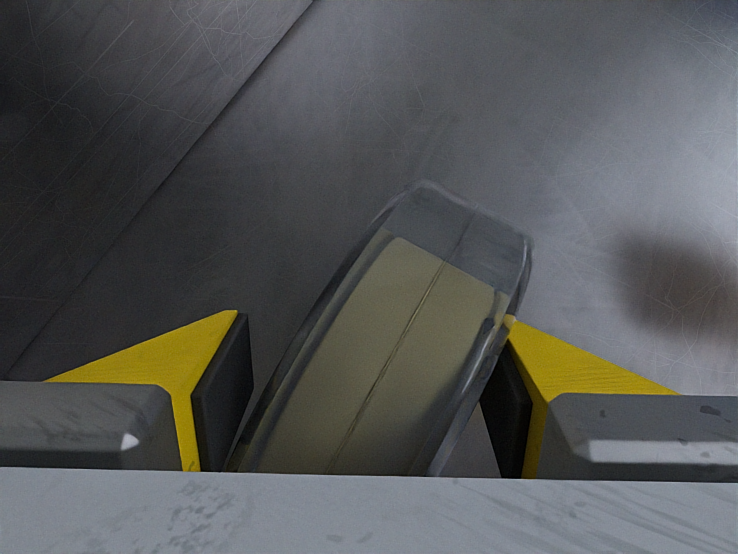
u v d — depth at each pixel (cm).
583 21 18.7
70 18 11.4
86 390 6.3
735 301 17.1
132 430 5.7
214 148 18.5
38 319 17.0
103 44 12.5
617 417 6.0
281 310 17.5
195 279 17.8
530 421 7.6
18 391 6.3
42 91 11.9
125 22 12.7
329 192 18.1
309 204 18.0
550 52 18.6
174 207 18.2
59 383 6.5
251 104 18.7
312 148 18.3
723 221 17.5
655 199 17.7
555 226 17.6
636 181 17.8
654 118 18.1
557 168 17.9
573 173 17.9
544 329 17.1
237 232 18.0
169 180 18.3
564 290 17.3
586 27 18.7
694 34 18.5
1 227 13.3
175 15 13.9
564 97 18.3
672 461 5.5
